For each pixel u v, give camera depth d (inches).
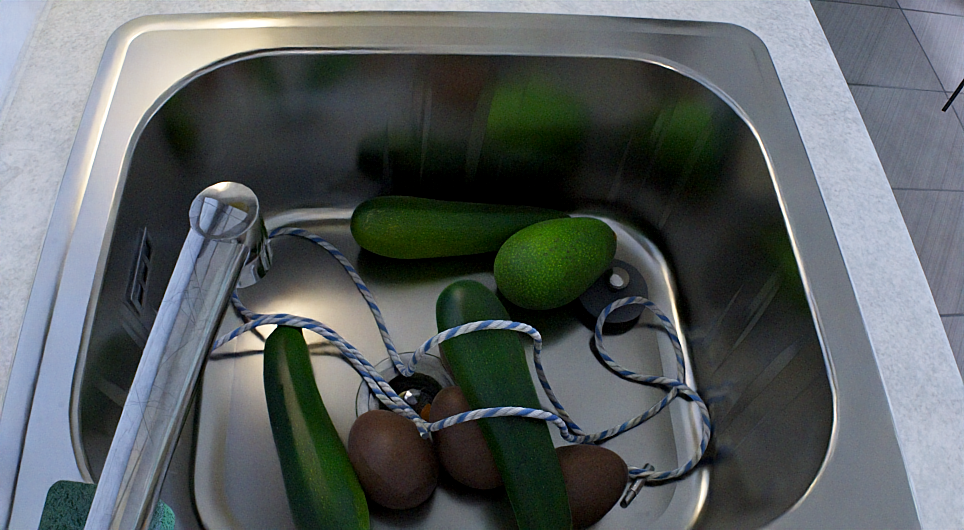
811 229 19.20
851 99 22.17
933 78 77.20
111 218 17.72
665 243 26.37
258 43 21.11
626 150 24.97
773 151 20.51
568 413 23.47
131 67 20.33
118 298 17.68
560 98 23.22
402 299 25.07
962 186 69.19
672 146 23.99
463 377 19.89
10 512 13.88
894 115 73.40
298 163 24.68
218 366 23.25
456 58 21.73
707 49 22.46
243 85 21.59
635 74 22.52
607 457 20.62
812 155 20.74
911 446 16.36
